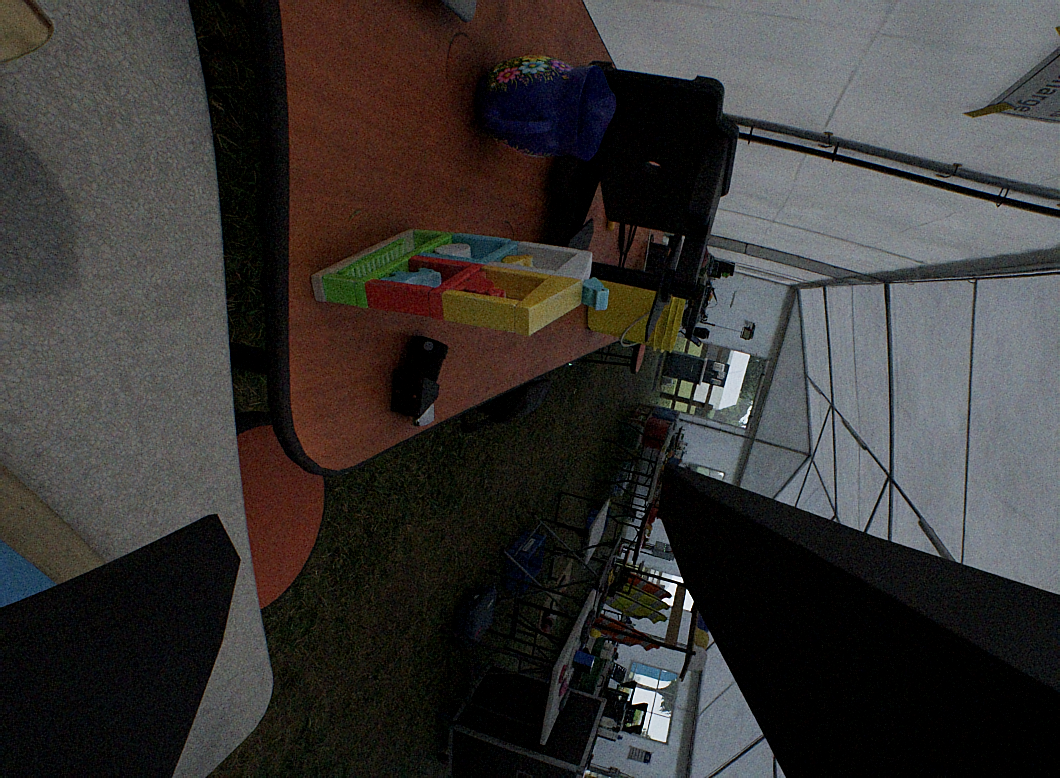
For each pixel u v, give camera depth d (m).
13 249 0.196
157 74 0.225
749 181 1.667
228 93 0.866
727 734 6.429
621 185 0.856
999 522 2.289
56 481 0.229
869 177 1.230
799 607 0.058
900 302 3.499
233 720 0.393
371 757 2.258
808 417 9.844
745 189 1.822
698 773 6.438
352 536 1.733
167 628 0.059
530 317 0.339
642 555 11.458
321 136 0.321
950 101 0.729
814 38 0.656
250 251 1.016
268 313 0.344
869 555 0.053
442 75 0.418
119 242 0.227
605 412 5.899
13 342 0.202
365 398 0.476
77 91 0.202
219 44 0.825
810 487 9.218
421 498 2.169
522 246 0.433
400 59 0.365
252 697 0.412
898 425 3.994
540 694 3.380
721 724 6.738
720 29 0.690
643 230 1.501
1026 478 1.996
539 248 0.431
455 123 0.463
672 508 0.087
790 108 0.926
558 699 2.933
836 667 0.053
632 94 0.652
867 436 5.159
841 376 6.182
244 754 1.408
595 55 0.734
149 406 0.264
